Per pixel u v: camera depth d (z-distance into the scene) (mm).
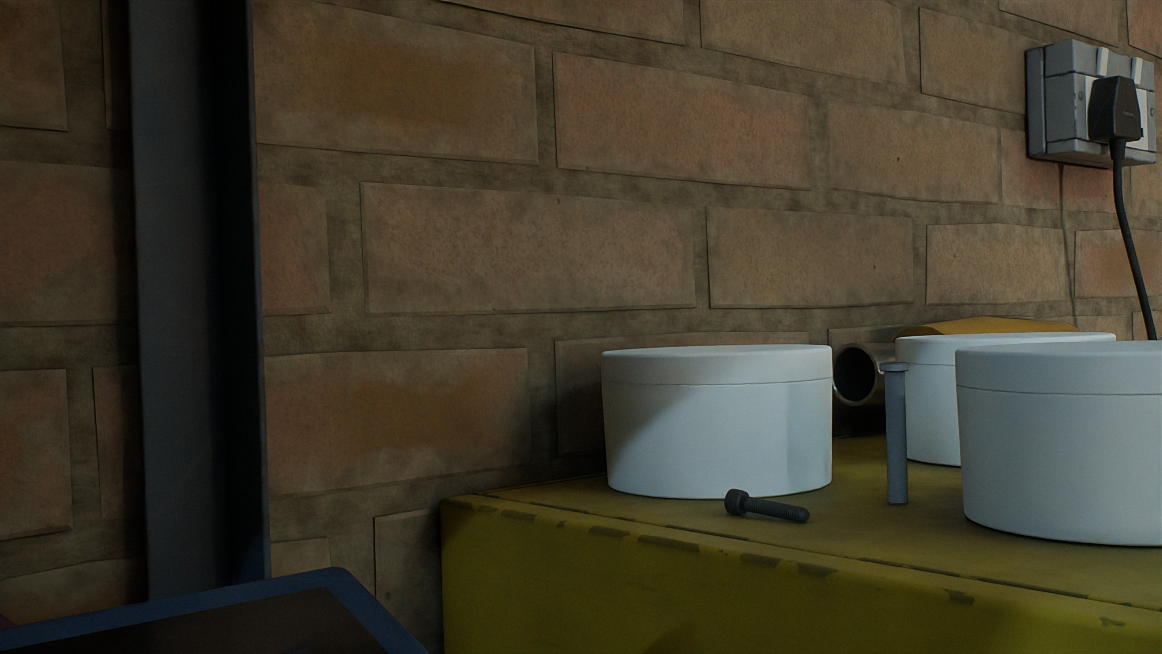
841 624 348
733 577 381
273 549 472
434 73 527
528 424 562
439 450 527
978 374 405
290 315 480
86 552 424
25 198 411
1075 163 948
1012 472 391
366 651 199
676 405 490
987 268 852
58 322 418
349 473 496
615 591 427
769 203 688
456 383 533
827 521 431
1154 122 954
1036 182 904
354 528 499
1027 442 386
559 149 577
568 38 583
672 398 491
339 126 494
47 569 415
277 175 477
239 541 437
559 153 577
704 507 471
